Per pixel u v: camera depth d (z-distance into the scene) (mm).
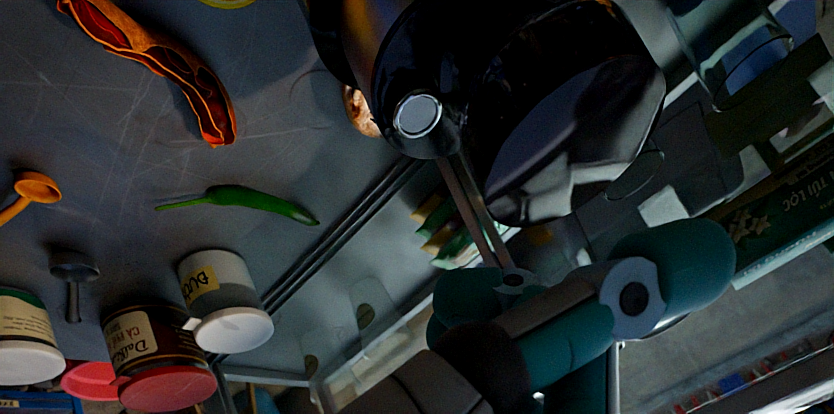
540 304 127
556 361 125
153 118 522
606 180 394
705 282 135
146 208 603
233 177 605
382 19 335
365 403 114
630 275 129
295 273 788
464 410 113
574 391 137
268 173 617
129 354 693
